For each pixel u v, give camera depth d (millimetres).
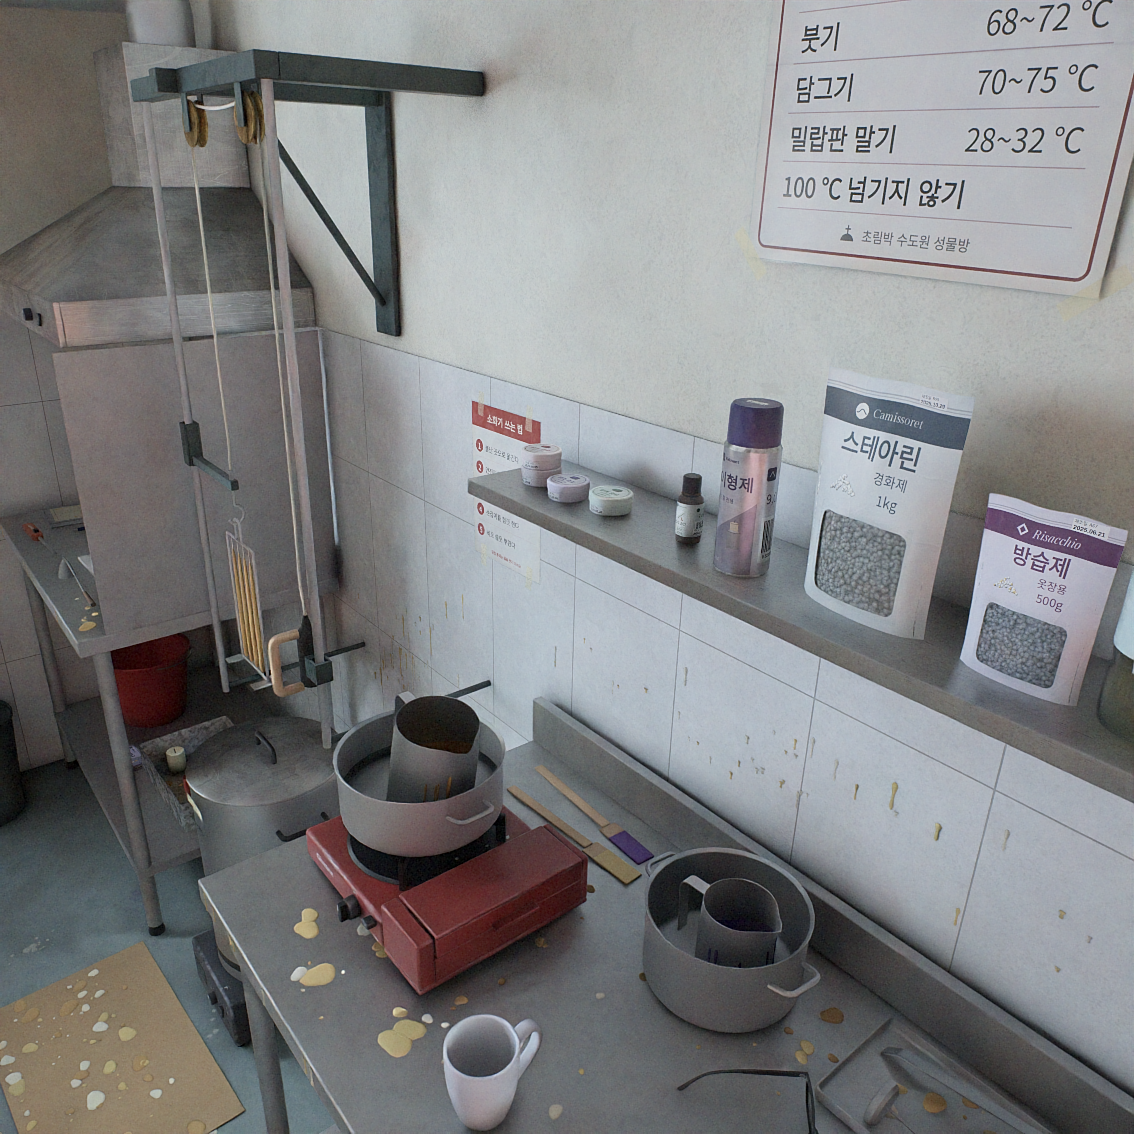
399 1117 1026
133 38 2107
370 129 1738
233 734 2084
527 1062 1046
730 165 1127
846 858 1232
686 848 1438
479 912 1188
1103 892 959
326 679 1615
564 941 1273
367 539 2195
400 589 2116
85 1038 2077
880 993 1187
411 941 1145
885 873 1185
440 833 1247
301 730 2102
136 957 2299
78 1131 1871
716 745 1385
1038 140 842
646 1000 1183
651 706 1487
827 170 1019
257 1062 1500
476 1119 992
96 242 1961
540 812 1525
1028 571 814
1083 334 855
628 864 1412
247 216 2191
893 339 1009
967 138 892
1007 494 948
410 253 1756
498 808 1327
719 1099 1054
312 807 1933
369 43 1701
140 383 1903
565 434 1501
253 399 2064
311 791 1913
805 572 1092
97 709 2966
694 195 1182
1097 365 852
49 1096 1941
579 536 1220
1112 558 762
